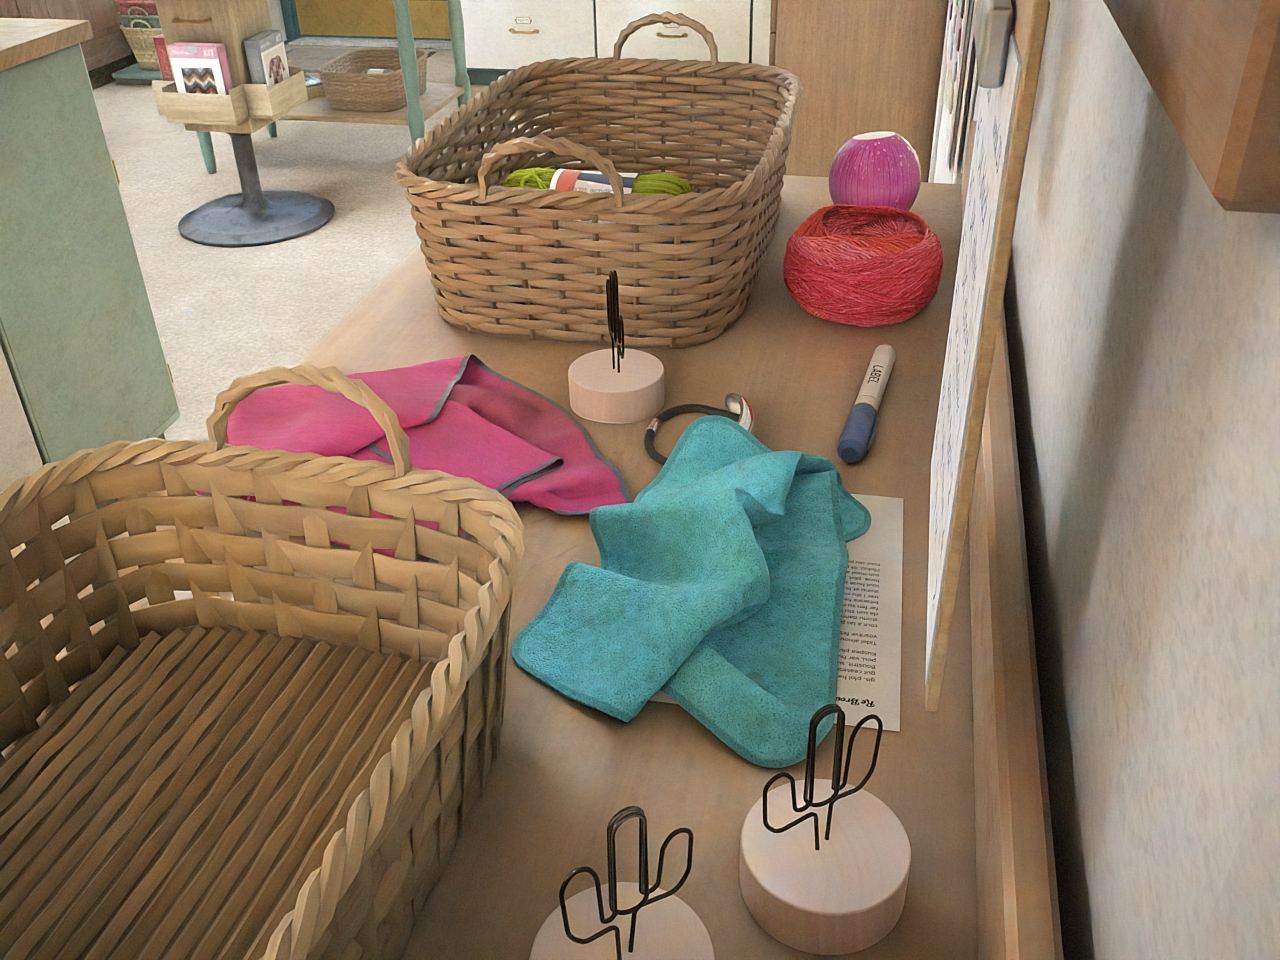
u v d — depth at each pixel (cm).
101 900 41.7
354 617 52.3
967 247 41.4
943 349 78.3
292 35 581.1
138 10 494.9
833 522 60.1
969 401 33.6
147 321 226.2
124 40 517.0
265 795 45.5
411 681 51.1
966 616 54.7
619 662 50.3
